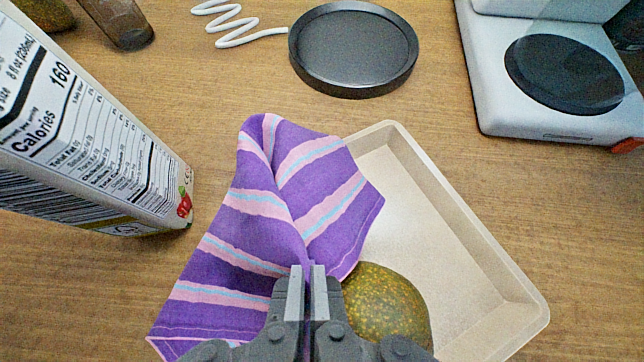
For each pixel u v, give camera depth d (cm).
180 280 19.8
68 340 19.0
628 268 22.1
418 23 37.4
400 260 22.0
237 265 16.8
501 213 24.2
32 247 22.0
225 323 19.1
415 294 13.6
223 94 30.4
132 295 20.5
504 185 25.5
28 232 22.6
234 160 26.3
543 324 18.3
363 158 26.6
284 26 36.5
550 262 22.2
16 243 22.1
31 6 30.7
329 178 17.1
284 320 7.9
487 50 29.2
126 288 20.7
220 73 32.0
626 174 26.3
